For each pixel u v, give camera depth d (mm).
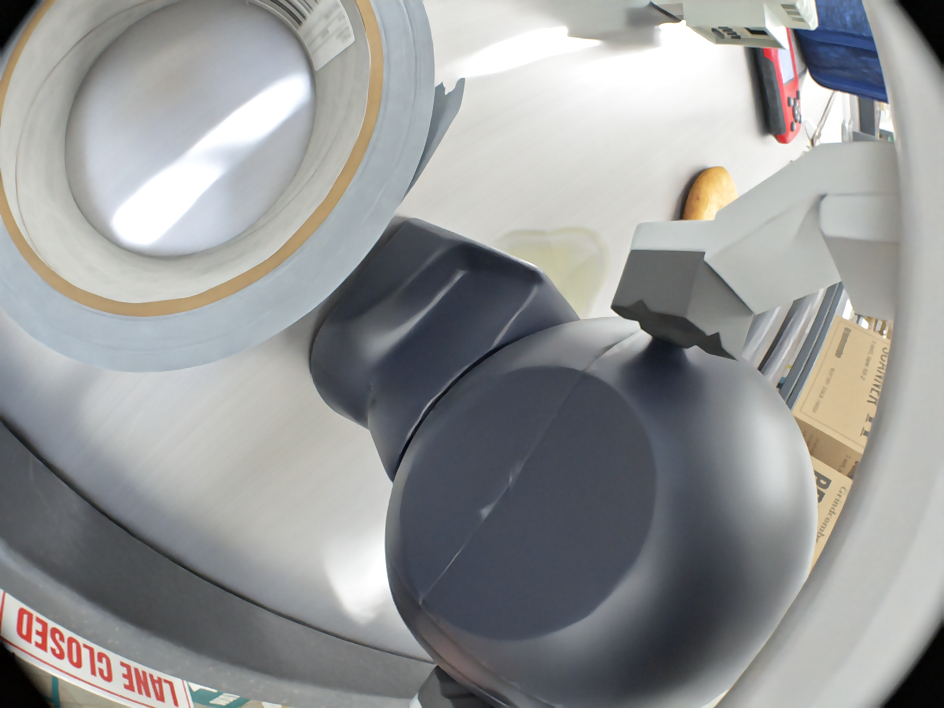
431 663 276
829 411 547
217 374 120
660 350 68
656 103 181
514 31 128
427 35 74
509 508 62
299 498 154
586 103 158
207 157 95
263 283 78
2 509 54
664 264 56
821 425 541
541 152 156
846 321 636
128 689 335
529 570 55
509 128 145
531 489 62
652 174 198
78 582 68
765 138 269
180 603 109
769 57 210
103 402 98
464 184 145
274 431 139
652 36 163
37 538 62
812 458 515
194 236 102
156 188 90
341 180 79
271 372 131
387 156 82
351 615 199
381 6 66
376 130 79
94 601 70
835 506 439
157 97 78
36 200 51
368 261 137
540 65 140
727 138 231
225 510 137
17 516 59
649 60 168
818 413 558
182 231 99
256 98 96
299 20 83
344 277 88
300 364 136
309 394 142
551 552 54
